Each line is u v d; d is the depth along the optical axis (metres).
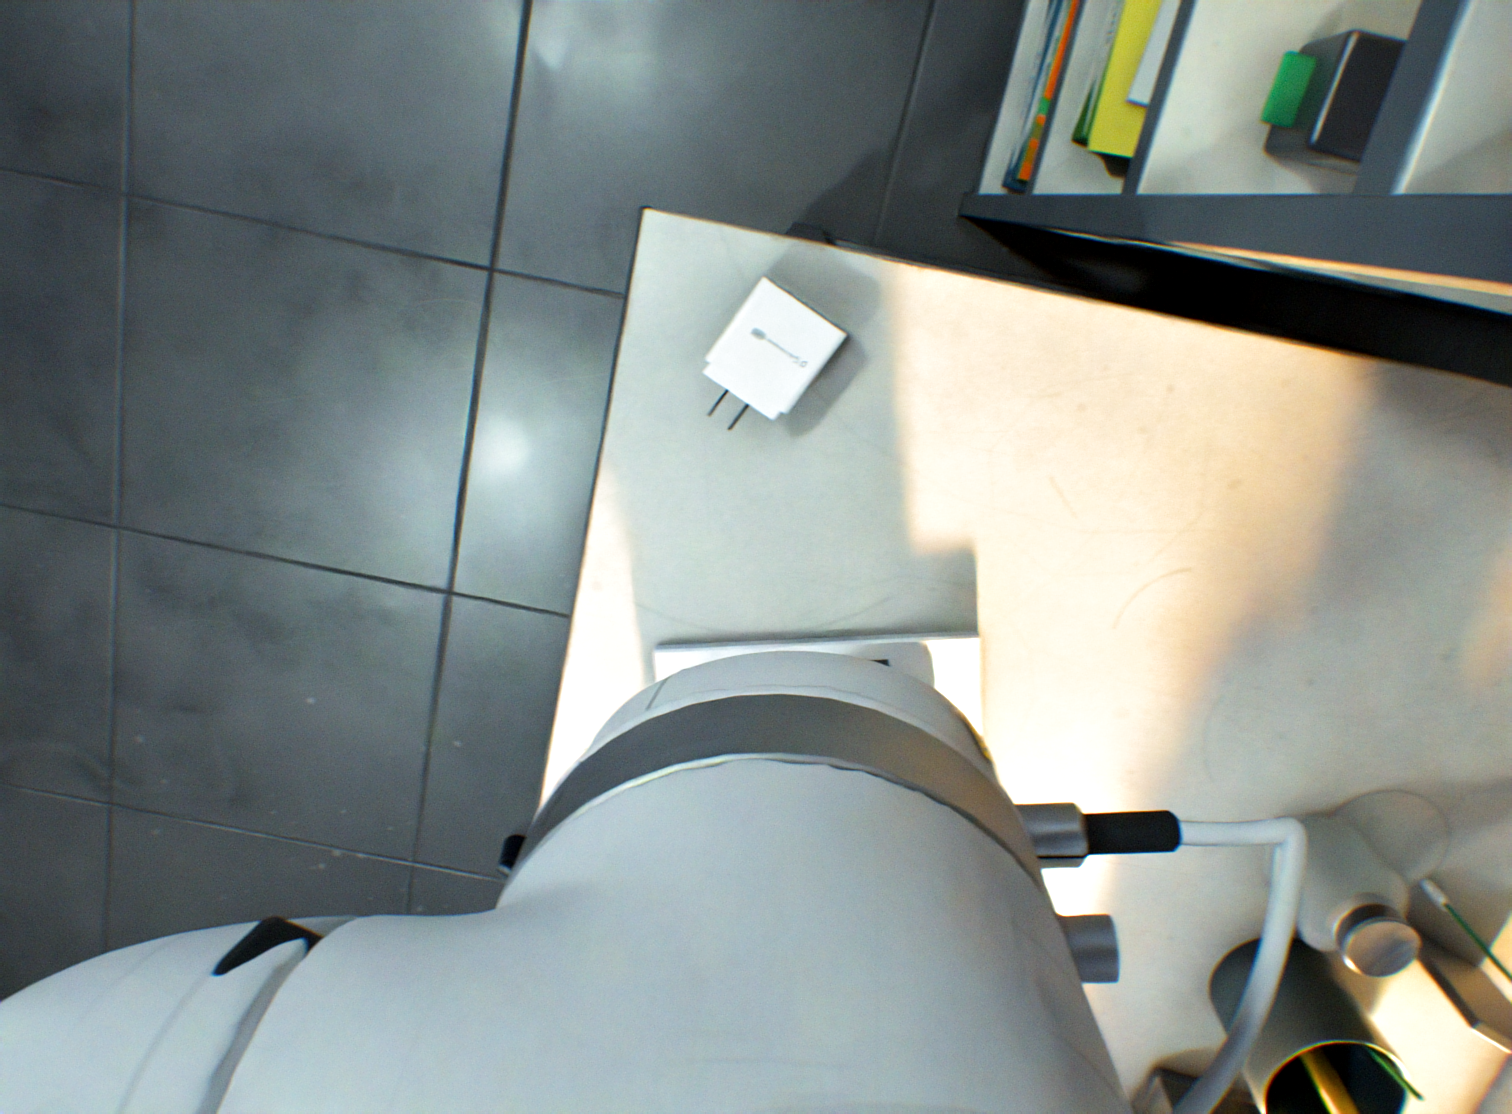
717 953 0.109
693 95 1.411
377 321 1.517
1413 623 0.656
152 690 1.709
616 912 0.118
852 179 1.435
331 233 1.482
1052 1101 0.096
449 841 1.773
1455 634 0.657
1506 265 0.310
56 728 1.737
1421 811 0.695
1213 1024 0.752
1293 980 0.684
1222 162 0.673
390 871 1.796
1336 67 0.595
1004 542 0.651
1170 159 0.674
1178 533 0.645
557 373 1.529
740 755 0.147
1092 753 0.691
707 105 1.414
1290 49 0.652
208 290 1.513
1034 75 1.242
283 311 1.518
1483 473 0.627
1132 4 0.898
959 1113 0.092
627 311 0.618
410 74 1.416
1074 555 0.651
